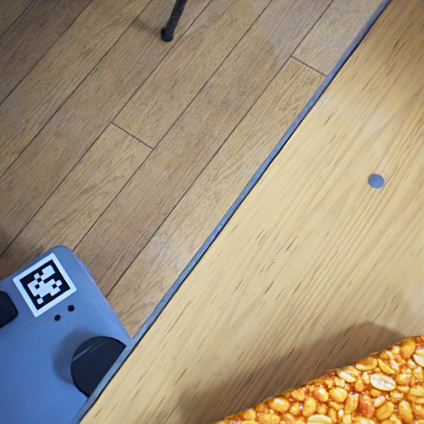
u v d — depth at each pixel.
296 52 1.264
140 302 1.130
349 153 0.409
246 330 0.378
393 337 0.373
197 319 0.381
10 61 1.288
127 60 1.276
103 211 1.183
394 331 0.374
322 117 0.417
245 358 0.373
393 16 0.437
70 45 1.292
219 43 1.278
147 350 0.377
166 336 0.379
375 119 0.415
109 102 1.250
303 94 1.236
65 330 0.957
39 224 1.182
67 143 1.228
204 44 1.279
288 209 0.399
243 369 0.372
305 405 0.350
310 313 0.379
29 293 0.977
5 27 1.312
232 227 0.397
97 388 0.373
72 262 0.994
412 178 0.402
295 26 1.282
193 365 0.374
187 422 0.364
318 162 0.408
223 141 1.214
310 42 1.269
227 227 0.398
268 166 0.410
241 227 0.397
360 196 0.400
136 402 0.369
